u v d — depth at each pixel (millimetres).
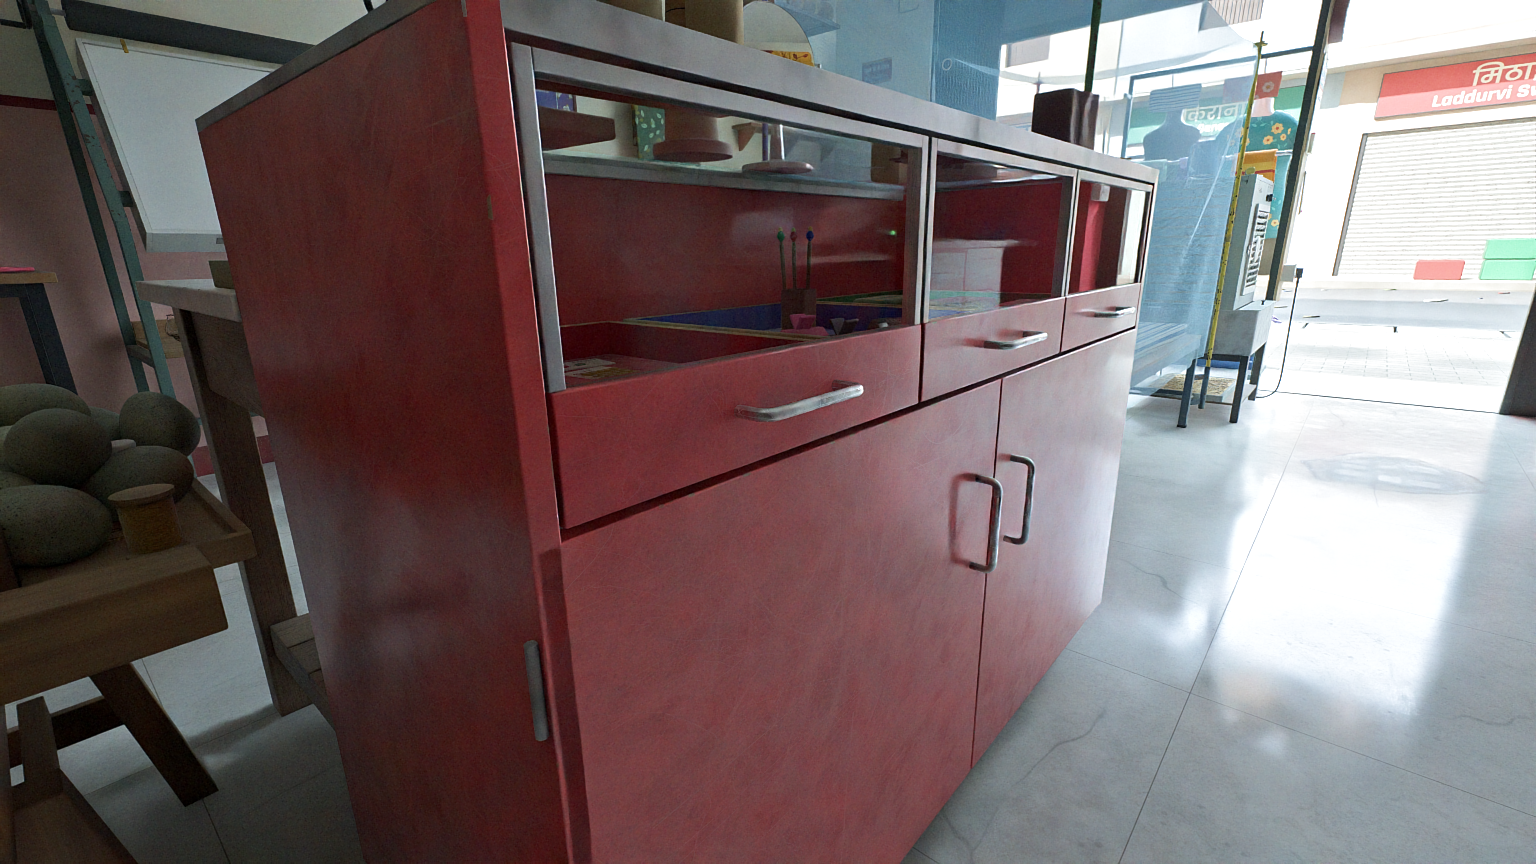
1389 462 2431
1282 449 2604
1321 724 1131
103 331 2250
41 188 2098
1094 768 1042
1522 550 1743
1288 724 1132
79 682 1302
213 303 703
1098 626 1425
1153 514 2005
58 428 521
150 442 664
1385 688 1219
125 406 670
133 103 1987
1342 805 970
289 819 975
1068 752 1075
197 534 546
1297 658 1308
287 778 1051
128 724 936
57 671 366
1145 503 2090
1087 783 1013
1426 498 2096
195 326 1002
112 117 1942
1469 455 2497
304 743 1126
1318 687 1224
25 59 2034
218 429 1053
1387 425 2910
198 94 2110
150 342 1917
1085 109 1100
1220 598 1530
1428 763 1046
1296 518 1961
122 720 931
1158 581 1610
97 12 1964
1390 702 1183
